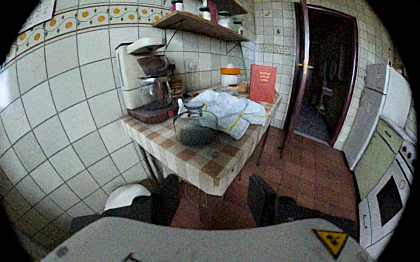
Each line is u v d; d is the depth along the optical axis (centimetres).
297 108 94.6
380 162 33.6
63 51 20.0
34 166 19.1
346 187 73.5
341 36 90.6
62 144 31.6
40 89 17.4
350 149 95.0
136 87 44.3
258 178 8.8
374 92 44.7
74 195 37.9
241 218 78.1
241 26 78.1
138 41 29.2
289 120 172.6
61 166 31.9
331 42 151.4
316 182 92.2
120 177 61.3
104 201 54.0
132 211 5.0
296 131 180.2
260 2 102.4
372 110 51.9
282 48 128.3
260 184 8.0
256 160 130.7
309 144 147.4
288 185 97.1
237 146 30.2
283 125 183.2
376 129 45.8
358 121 83.1
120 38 37.3
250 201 9.3
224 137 33.8
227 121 41.0
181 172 29.2
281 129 187.1
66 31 16.3
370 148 53.5
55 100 25.0
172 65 62.7
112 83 44.1
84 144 40.9
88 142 42.4
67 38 18.5
